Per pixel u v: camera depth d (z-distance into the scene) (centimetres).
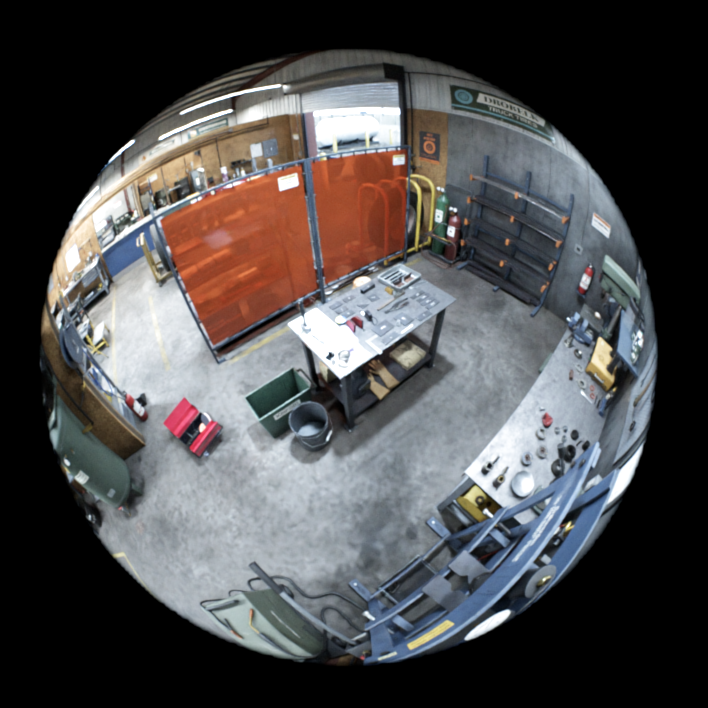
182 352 323.4
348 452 236.9
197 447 212.2
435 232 400.8
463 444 233.2
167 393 283.3
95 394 172.6
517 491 121.1
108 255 440.8
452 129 290.4
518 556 46.3
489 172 294.0
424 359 271.7
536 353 293.2
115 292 457.8
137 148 504.5
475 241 370.1
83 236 353.2
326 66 319.1
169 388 287.8
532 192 260.1
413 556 174.9
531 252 291.6
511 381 271.4
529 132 196.9
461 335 316.9
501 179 286.2
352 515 201.1
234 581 159.6
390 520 196.4
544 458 131.4
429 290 234.3
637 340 101.8
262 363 305.0
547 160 208.6
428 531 187.3
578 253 251.1
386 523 195.1
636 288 129.0
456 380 277.7
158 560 157.9
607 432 120.0
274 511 204.0
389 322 210.0
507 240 304.6
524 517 111.6
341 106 393.1
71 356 128.3
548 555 79.5
